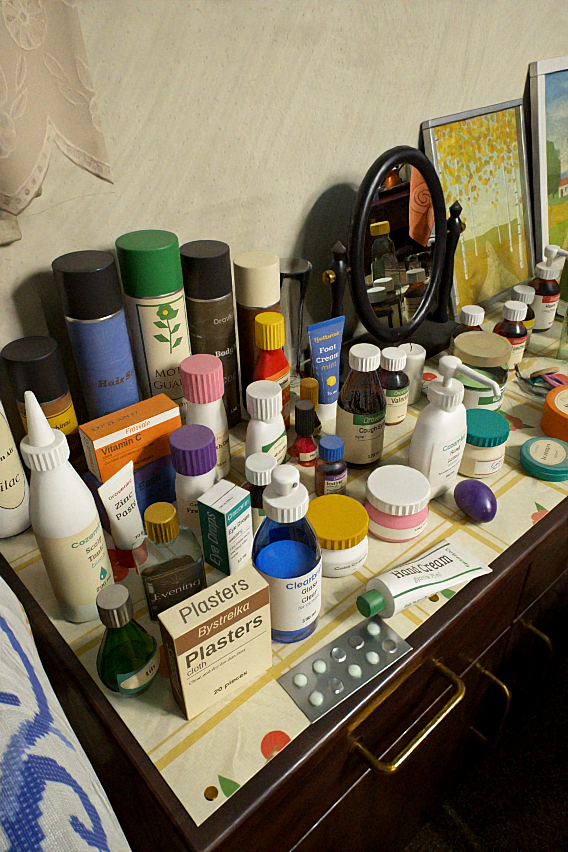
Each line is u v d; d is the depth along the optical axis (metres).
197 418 0.640
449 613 0.545
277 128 0.730
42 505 0.468
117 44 0.577
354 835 0.644
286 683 0.491
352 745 0.529
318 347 0.728
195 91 0.645
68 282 0.560
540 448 0.699
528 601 0.721
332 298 0.773
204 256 0.638
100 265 0.565
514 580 0.648
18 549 0.611
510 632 0.731
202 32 0.625
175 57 0.617
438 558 0.579
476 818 0.938
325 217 0.840
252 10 0.650
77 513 0.478
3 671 0.271
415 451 0.625
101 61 0.574
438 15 0.824
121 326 0.603
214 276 0.650
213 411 0.639
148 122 0.625
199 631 0.426
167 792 0.431
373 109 0.817
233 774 0.438
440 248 0.863
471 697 0.731
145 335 0.634
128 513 0.562
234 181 0.721
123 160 0.624
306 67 0.722
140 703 0.481
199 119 0.660
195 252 0.647
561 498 0.659
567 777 0.984
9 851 0.205
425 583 0.542
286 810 0.492
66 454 0.462
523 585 0.685
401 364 0.727
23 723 0.247
